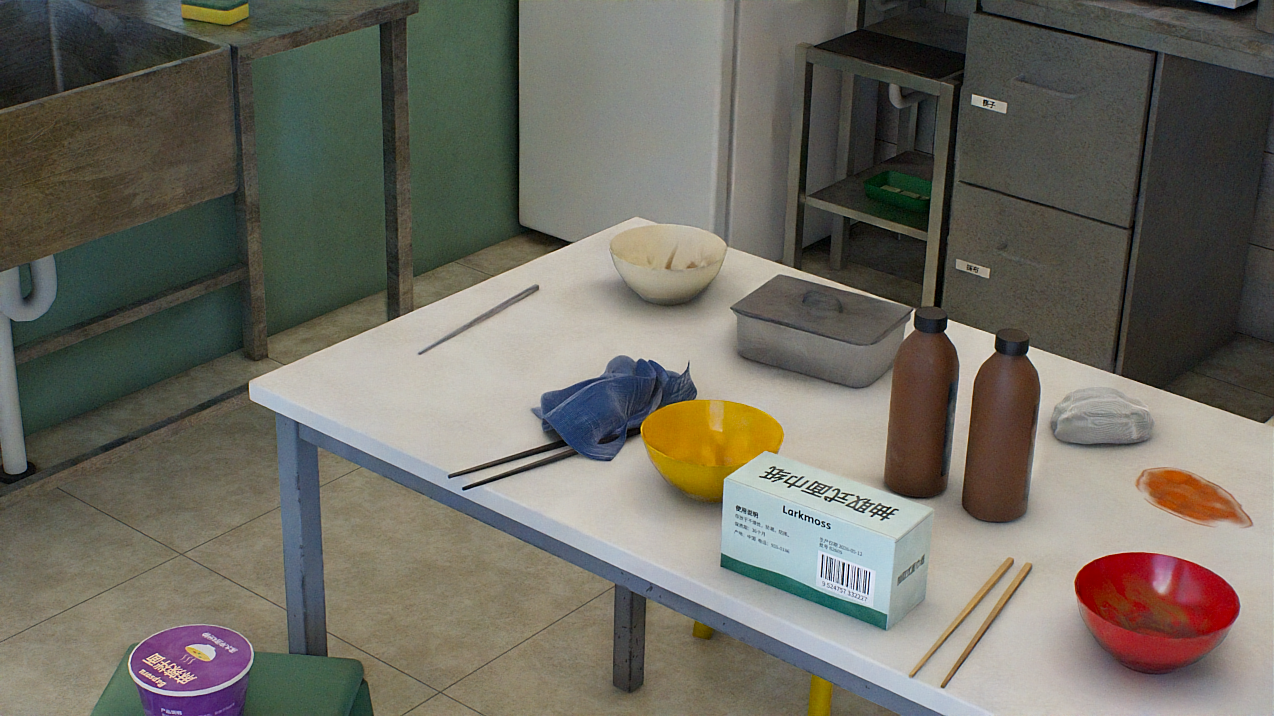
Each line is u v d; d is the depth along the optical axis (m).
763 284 2.549
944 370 2.149
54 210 3.125
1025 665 1.933
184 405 3.987
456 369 2.465
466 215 4.634
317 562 2.529
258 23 3.424
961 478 2.254
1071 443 2.333
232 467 3.772
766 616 2.005
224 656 2.261
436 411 2.367
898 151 4.740
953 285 4.133
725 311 2.632
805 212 4.629
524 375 2.455
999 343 2.103
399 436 2.310
